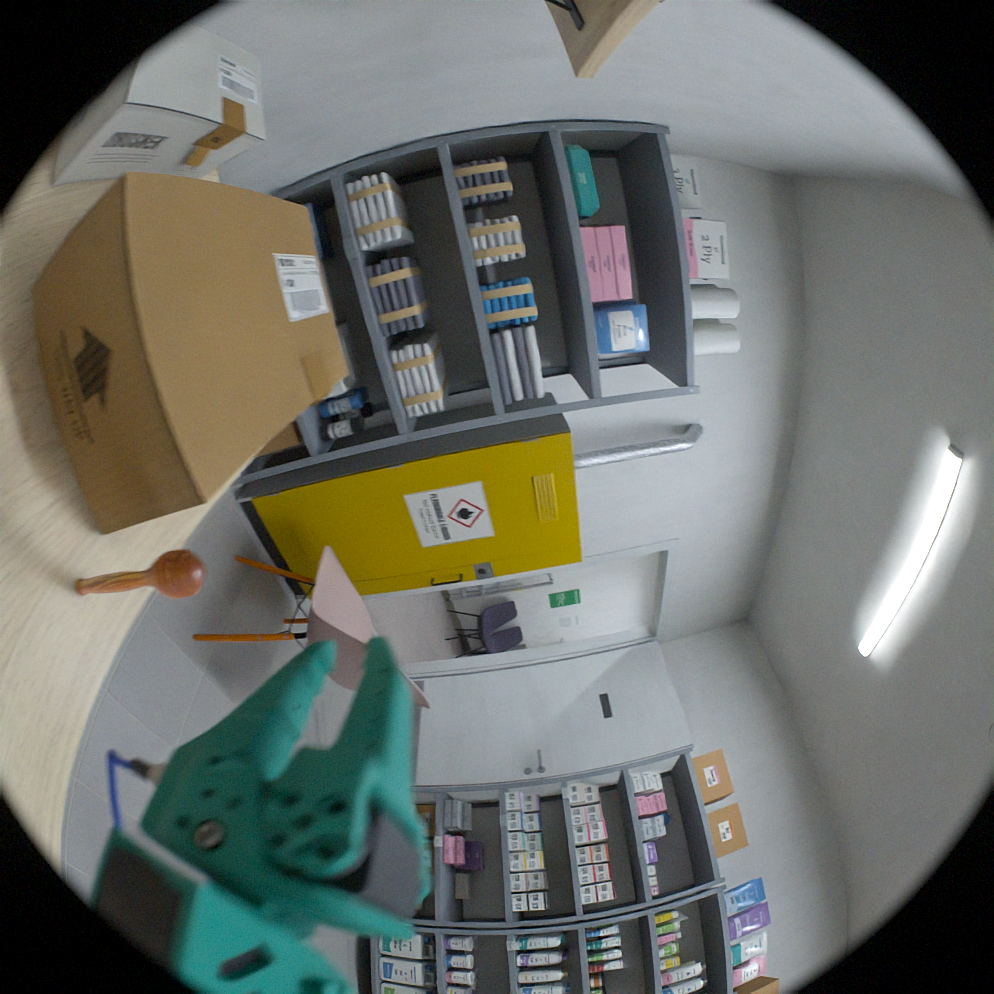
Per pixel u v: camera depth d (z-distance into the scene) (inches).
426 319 51.55
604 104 25.87
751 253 54.12
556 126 31.85
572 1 5.11
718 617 110.08
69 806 10.22
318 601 52.43
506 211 52.50
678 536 90.51
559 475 59.10
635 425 74.52
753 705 87.63
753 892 36.32
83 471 6.70
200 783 2.04
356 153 31.75
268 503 59.66
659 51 12.23
